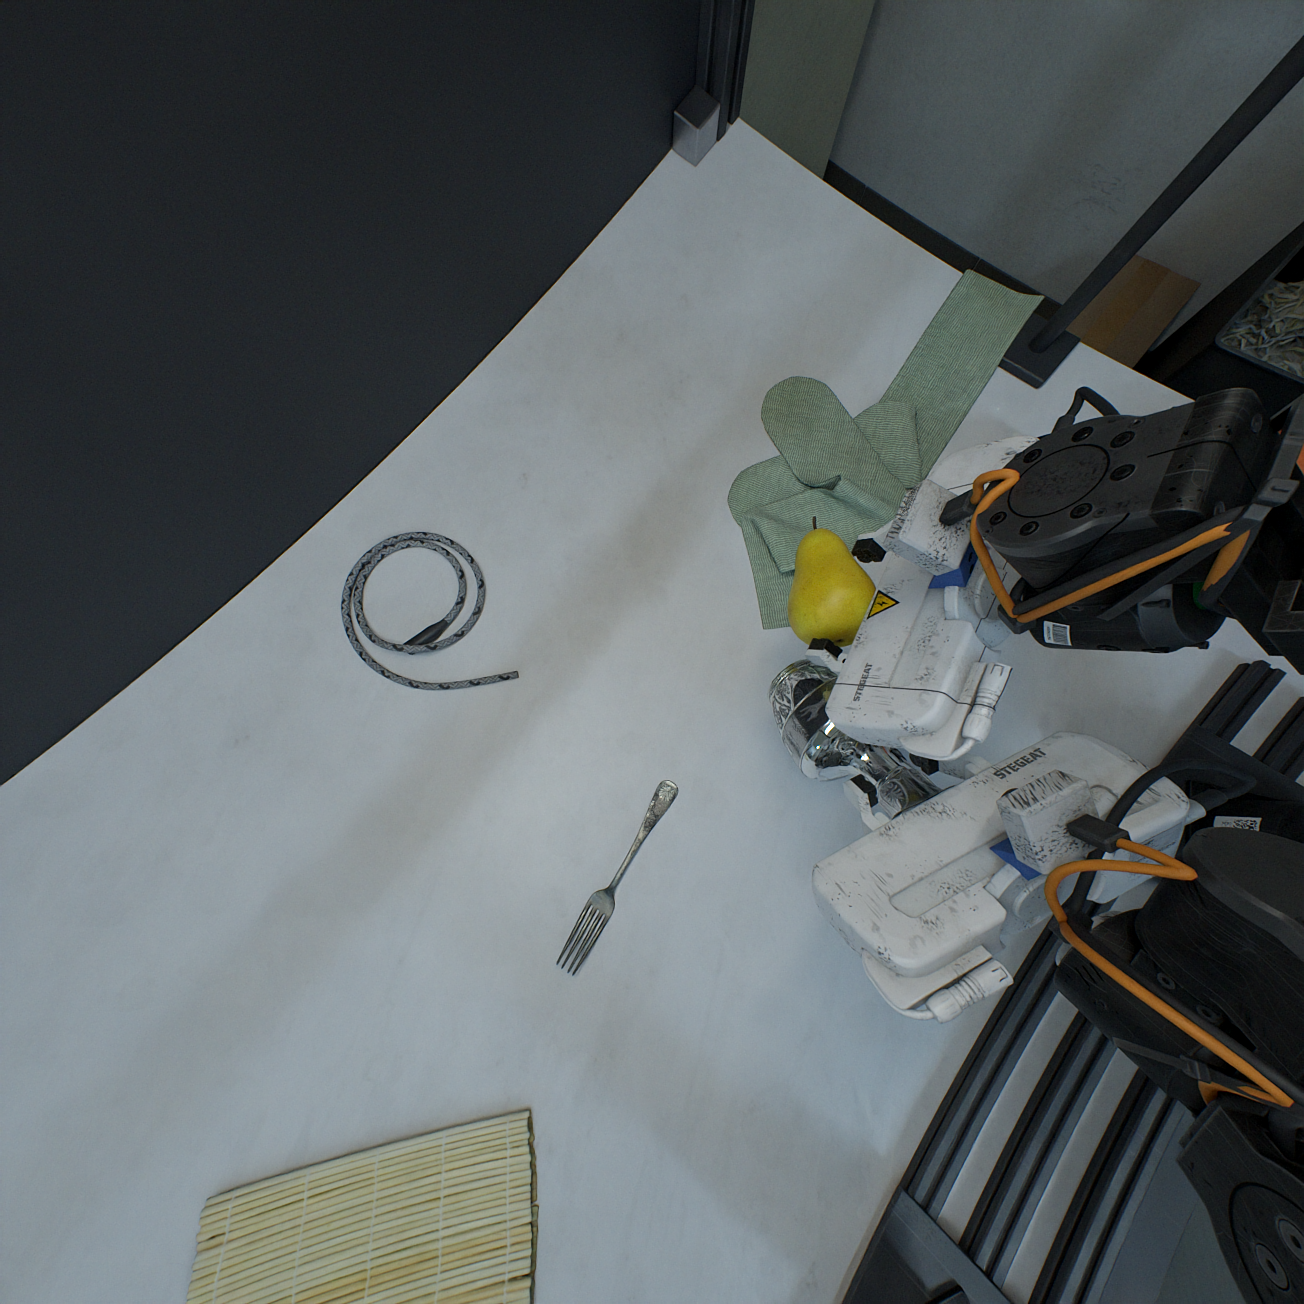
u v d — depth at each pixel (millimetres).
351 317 554
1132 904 588
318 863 593
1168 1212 547
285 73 432
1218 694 623
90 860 596
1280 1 1101
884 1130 549
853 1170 544
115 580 548
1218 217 1283
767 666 634
